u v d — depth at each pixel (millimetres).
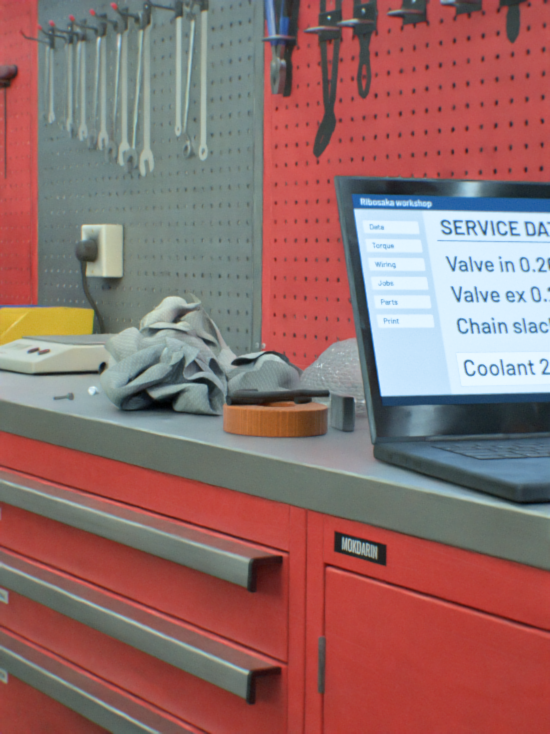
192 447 1429
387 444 1277
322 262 2057
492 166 1767
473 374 1337
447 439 1303
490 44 1764
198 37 2313
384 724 1198
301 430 1451
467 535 1102
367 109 1964
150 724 1472
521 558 1055
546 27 1686
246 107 2206
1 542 1823
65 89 2674
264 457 1325
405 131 1900
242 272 2227
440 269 1359
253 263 2202
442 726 1138
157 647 1440
